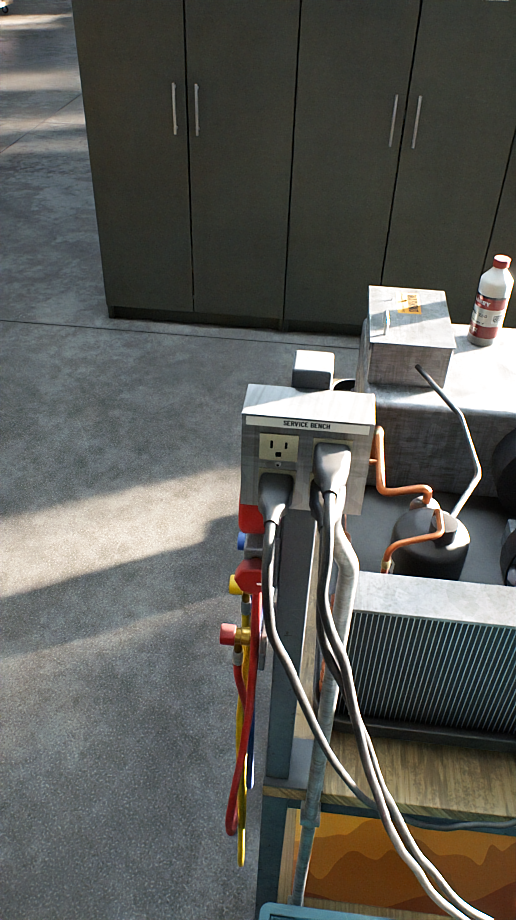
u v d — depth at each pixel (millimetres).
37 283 4036
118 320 3718
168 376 3306
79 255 4354
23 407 3081
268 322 3677
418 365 1431
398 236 3268
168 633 2169
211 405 3130
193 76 2952
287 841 1468
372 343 1420
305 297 3509
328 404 612
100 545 2451
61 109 7141
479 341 1600
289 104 2976
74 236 4586
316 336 3638
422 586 991
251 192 3220
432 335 1437
